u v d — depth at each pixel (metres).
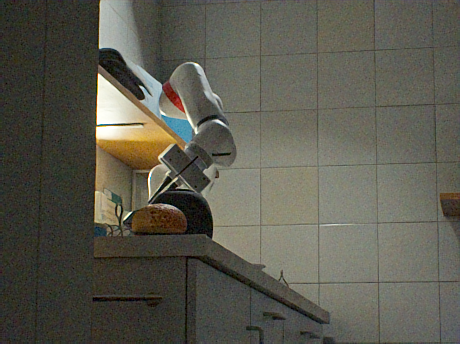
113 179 3.933
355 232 4.320
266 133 4.444
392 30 4.423
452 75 4.353
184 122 4.123
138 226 2.502
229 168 4.448
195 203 2.779
